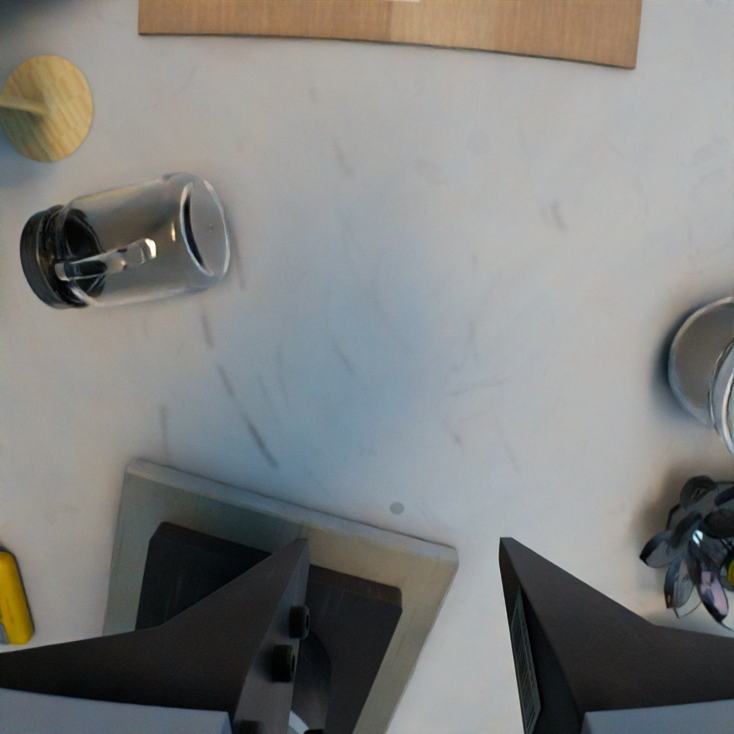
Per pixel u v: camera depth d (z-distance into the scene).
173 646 0.081
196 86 0.277
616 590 0.343
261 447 0.327
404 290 0.300
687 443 0.316
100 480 0.338
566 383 0.310
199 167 0.288
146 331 0.312
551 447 0.320
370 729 0.361
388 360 0.310
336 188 0.288
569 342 0.304
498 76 0.270
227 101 0.279
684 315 0.297
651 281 0.293
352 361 0.311
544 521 0.332
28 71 0.275
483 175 0.283
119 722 0.064
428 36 0.263
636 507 0.328
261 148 0.284
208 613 0.092
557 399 0.312
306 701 0.277
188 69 0.275
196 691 0.072
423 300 0.301
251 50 0.272
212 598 0.098
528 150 0.279
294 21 0.263
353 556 0.324
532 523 0.333
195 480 0.327
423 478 0.328
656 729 0.060
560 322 0.301
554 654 0.078
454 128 0.278
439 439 0.321
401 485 0.329
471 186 0.285
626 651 0.076
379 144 0.282
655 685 0.069
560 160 0.280
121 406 0.324
